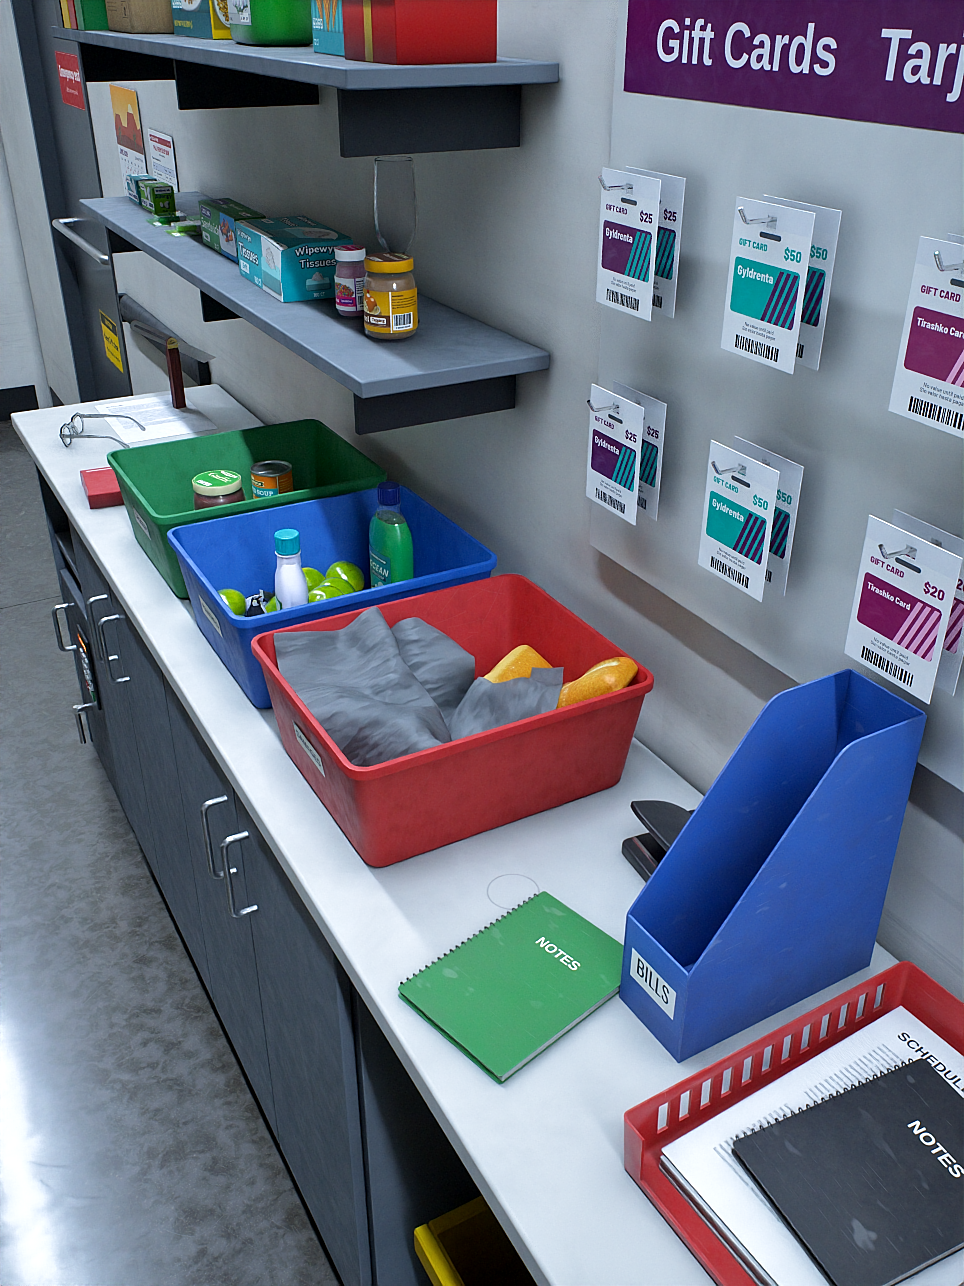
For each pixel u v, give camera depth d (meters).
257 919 1.624
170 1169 2.017
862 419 1.051
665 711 1.487
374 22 1.286
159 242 2.145
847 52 0.968
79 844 2.777
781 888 1.042
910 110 0.928
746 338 1.077
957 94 0.888
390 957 1.200
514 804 1.373
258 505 1.854
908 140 0.937
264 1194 1.976
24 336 5.348
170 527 1.805
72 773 3.027
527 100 1.430
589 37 1.294
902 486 1.029
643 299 1.199
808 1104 0.997
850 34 0.961
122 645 2.112
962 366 0.876
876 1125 0.979
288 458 2.199
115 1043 2.256
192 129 2.624
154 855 2.420
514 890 1.290
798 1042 1.063
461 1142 1.014
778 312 1.033
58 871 2.692
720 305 1.182
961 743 1.040
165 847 2.250
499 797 1.352
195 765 1.758
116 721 2.440
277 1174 2.010
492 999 1.135
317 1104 1.567
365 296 1.532
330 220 2.057
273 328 1.631
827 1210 0.911
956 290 0.865
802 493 1.143
